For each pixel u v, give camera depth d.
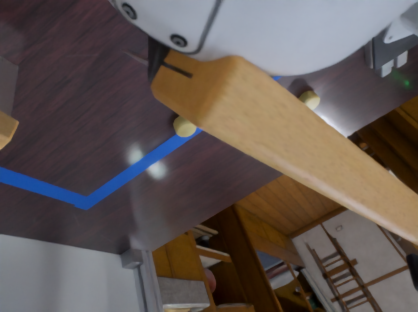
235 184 0.632
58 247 0.570
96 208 0.526
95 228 0.578
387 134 1.161
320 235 3.963
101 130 0.391
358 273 3.568
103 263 0.647
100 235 0.606
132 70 0.338
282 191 2.932
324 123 0.073
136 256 0.699
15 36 0.270
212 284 2.095
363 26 0.054
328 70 0.451
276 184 2.761
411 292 3.258
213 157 0.527
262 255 2.713
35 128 0.353
